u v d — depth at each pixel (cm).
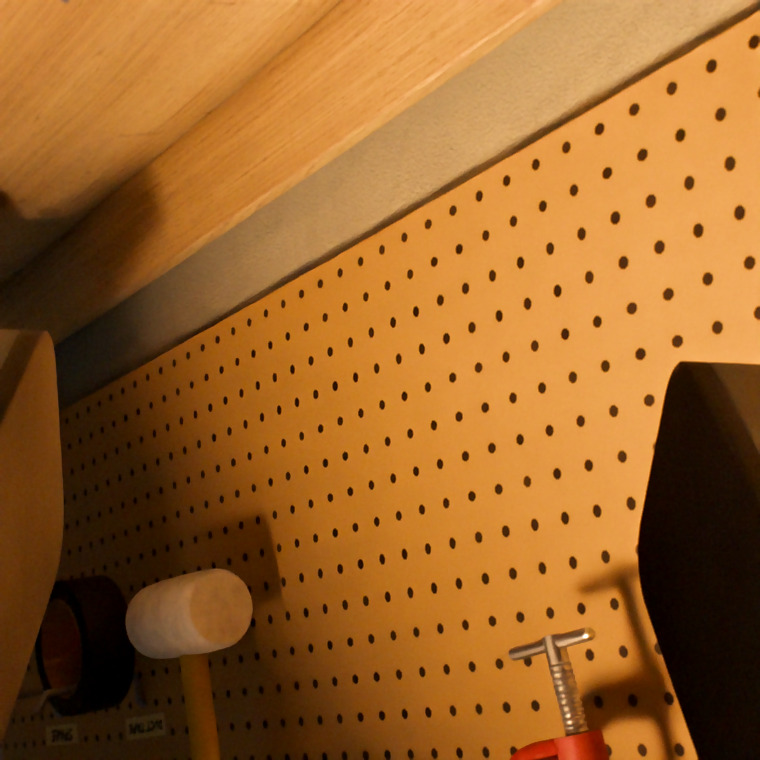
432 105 85.2
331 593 90.7
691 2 68.2
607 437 69.6
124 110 100.2
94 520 121.7
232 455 101.4
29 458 9.4
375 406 86.3
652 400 67.1
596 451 70.2
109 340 124.7
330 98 89.3
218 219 101.8
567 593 72.1
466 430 78.8
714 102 63.9
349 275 88.5
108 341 124.9
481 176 77.5
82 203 118.3
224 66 95.2
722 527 8.9
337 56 88.5
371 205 90.7
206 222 103.3
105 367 125.5
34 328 131.4
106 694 108.3
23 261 132.0
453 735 80.2
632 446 68.2
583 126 70.8
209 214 102.9
